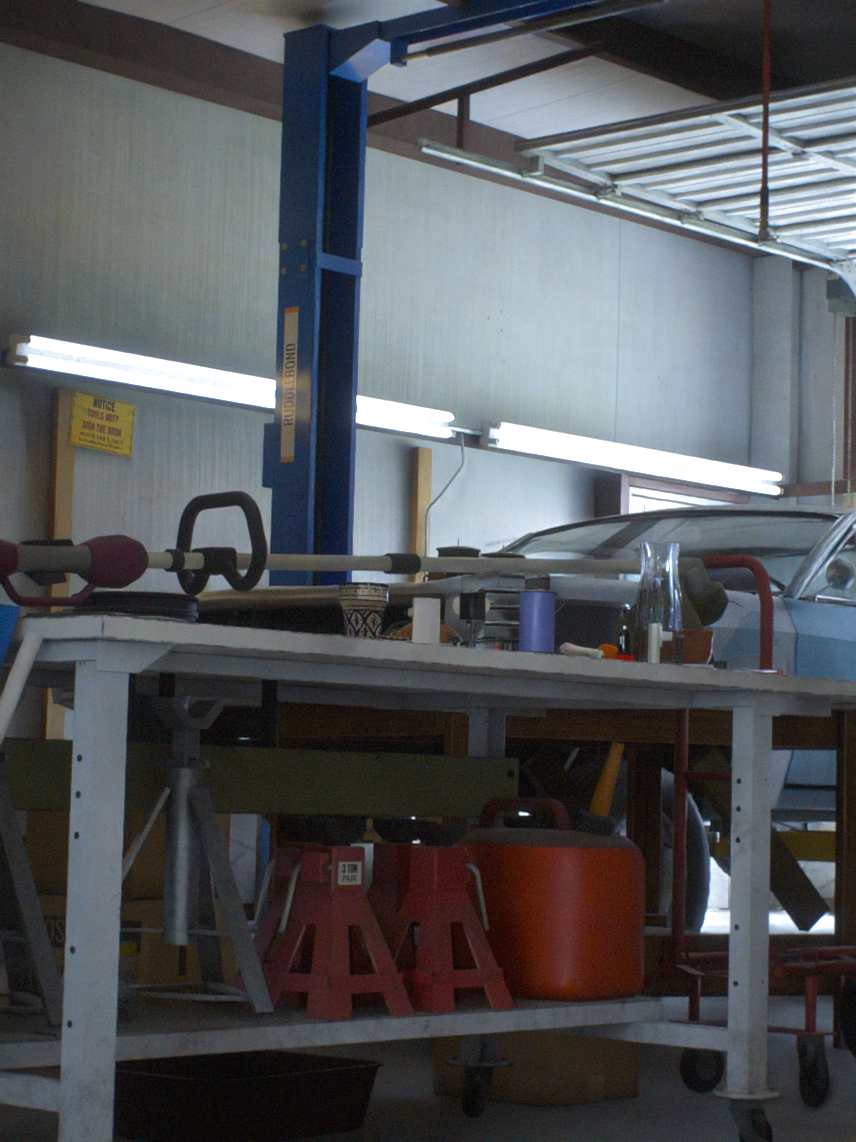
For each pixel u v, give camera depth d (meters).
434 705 4.729
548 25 9.830
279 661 3.645
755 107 10.352
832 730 6.127
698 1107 4.834
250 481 11.266
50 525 10.414
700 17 10.791
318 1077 4.270
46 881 5.293
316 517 10.620
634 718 5.891
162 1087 4.141
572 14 9.756
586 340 12.985
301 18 10.641
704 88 11.150
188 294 11.034
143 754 4.005
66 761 3.894
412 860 4.131
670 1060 5.685
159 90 10.965
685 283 13.591
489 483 12.418
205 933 3.866
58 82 10.563
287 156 10.564
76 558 4.039
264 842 10.347
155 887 5.197
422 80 11.443
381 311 11.903
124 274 10.777
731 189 11.660
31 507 10.384
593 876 4.308
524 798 4.485
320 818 4.204
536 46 11.069
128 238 10.797
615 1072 4.924
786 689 4.283
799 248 13.834
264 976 3.941
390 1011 3.932
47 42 10.315
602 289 13.092
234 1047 3.695
